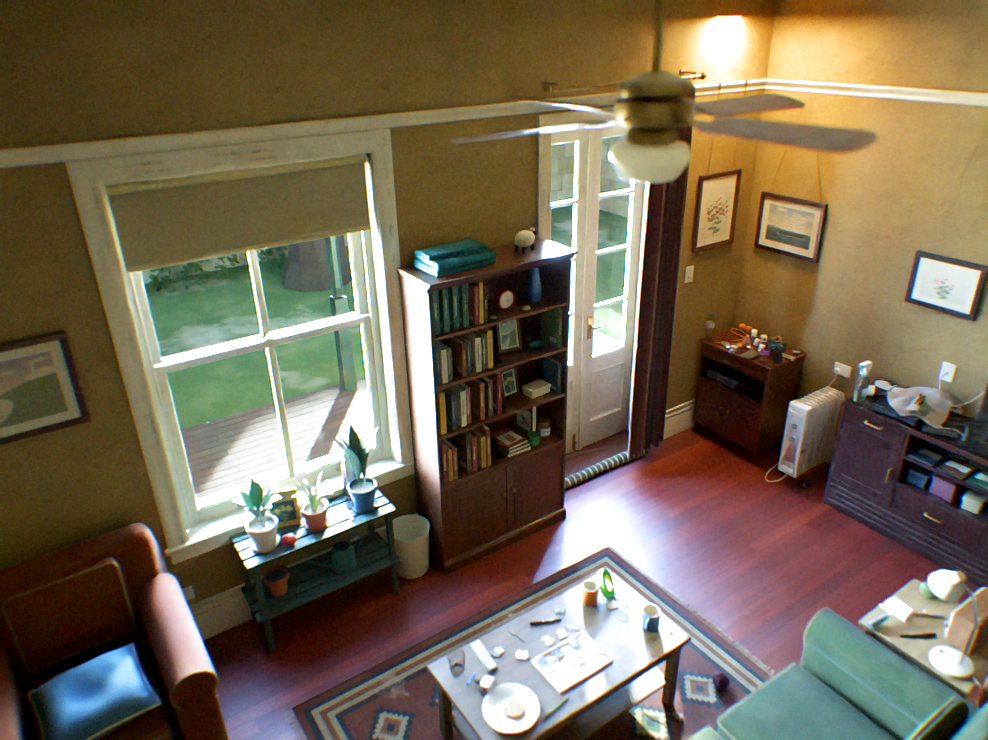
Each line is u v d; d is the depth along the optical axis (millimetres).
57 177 2781
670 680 3359
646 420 5178
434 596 4115
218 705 2995
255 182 3252
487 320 3841
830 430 5022
